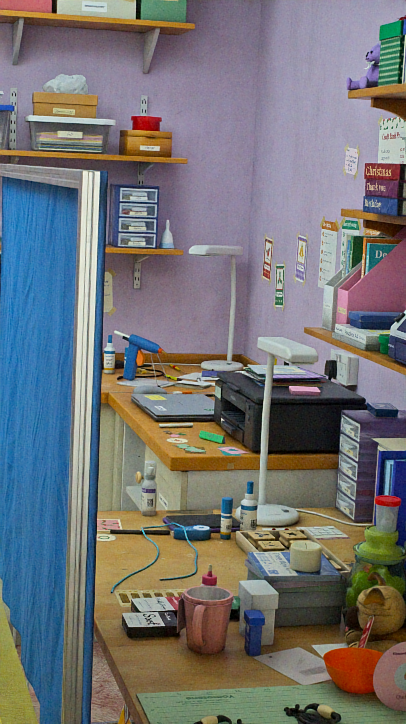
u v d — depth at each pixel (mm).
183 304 4905
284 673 2269
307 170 4268
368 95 3135
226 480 3394
